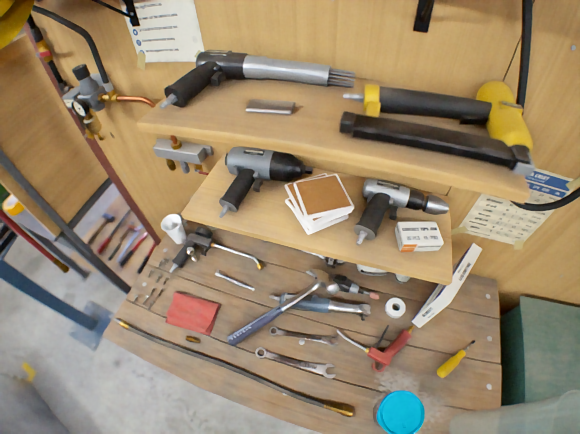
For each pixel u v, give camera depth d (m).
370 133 0.334
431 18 0.362
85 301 1.747
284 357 0.692
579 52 0.292
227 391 0.647
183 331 0.752
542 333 0.658
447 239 0.542
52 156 0.903
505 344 0.758
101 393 1.361
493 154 0.291
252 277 0.854
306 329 0.743
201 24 0.492
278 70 0.456
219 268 0.879
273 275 0.855
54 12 0.537
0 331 1.571
